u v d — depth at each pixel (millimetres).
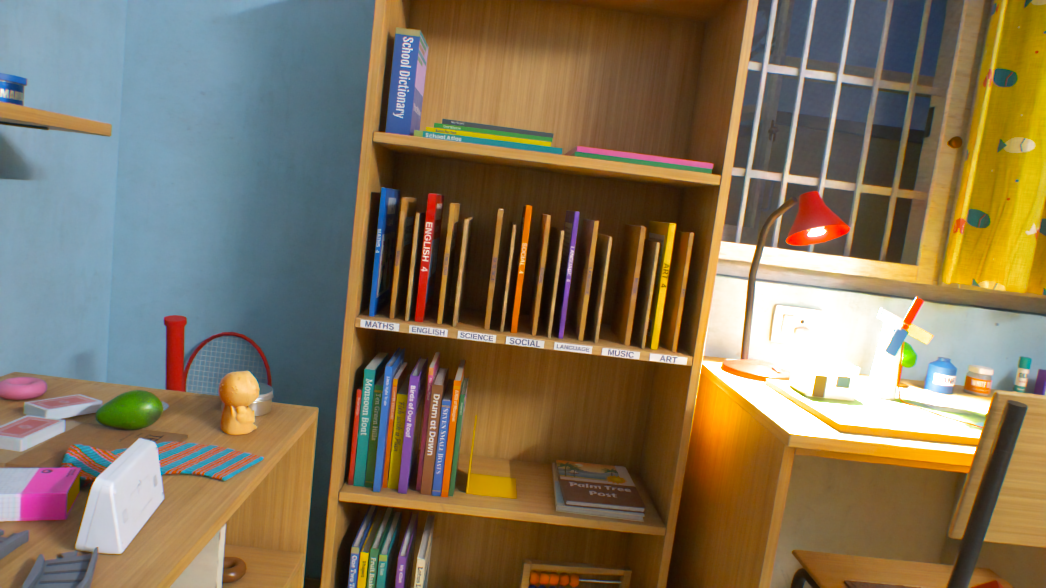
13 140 1173
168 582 689
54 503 755
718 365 1481
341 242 1534
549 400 1579
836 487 1618
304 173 1514
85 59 1344
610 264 1544
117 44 1446
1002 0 1368
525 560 1433
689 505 1476
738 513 1204
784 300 1570
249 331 1554
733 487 1242
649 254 1339
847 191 2831
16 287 1225
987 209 1491
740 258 1589
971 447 1069
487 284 1544
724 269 1614
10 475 781
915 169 2826
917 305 1251
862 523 1631
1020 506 893
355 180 1518
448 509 1321
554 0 1460
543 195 1522
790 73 1552
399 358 1401
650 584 1396
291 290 1545
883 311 1250
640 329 1339
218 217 1522
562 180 1519
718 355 1582
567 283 1300
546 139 1287
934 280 1627
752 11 1220
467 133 1278
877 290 1627
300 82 1490
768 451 1113
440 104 1494
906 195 1591
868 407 1204
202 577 829
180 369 1278
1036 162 1413
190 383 1566
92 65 1369
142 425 1020
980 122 1396
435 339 1556
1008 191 1446
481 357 1564
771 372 1385
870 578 1248
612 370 1573
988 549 1498
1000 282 1456
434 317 1375
